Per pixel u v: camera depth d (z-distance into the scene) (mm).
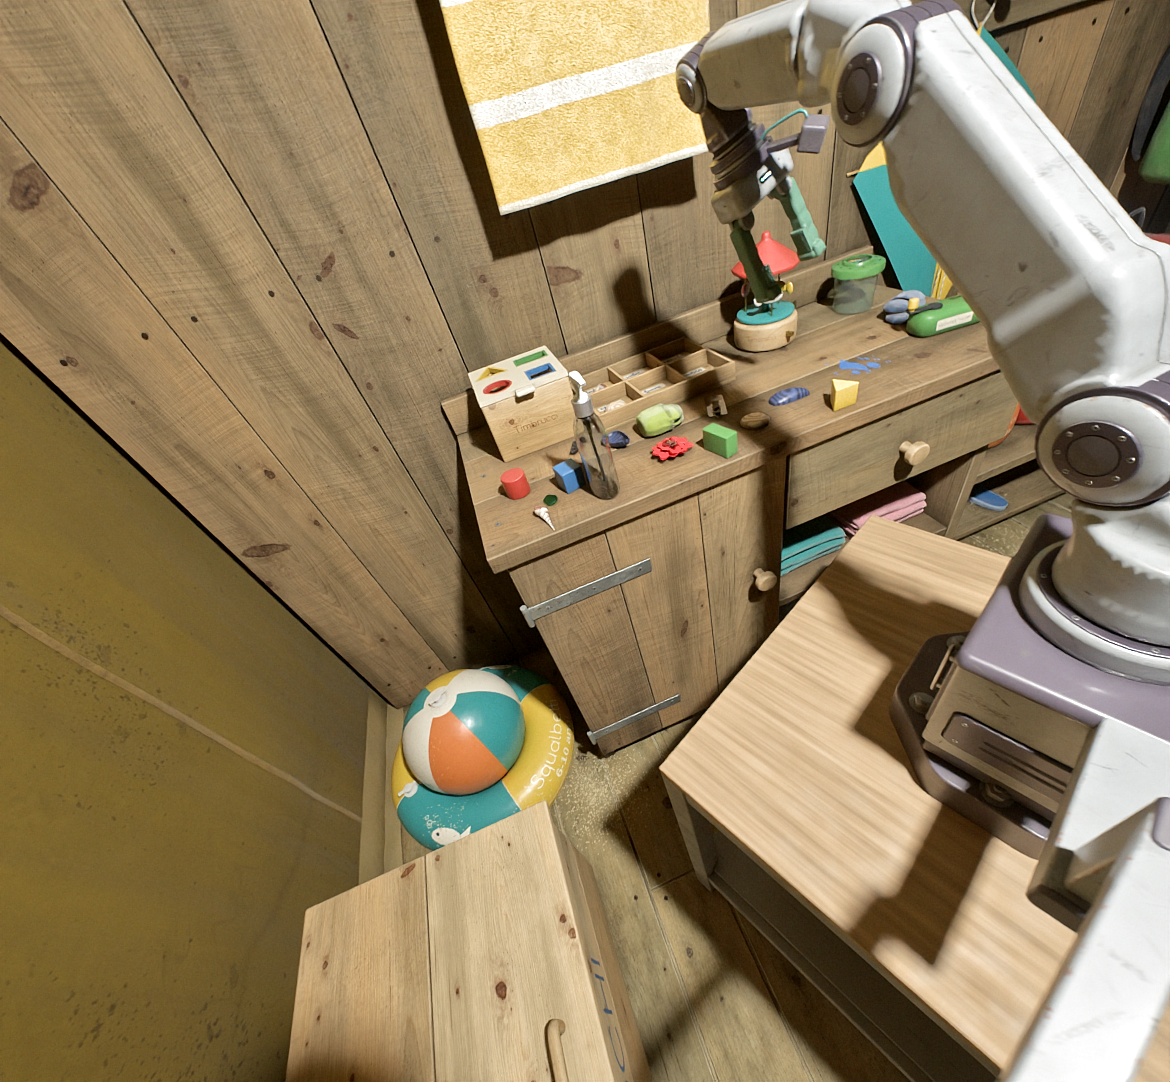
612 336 948
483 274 813
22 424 688
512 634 1371
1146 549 295
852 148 882
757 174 525
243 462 869
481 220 767
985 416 814
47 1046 459
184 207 651
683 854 984
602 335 940
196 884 662
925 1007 399
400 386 877
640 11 608
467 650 1350
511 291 842
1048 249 285
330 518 985
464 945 639
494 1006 587
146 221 648
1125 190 1135
